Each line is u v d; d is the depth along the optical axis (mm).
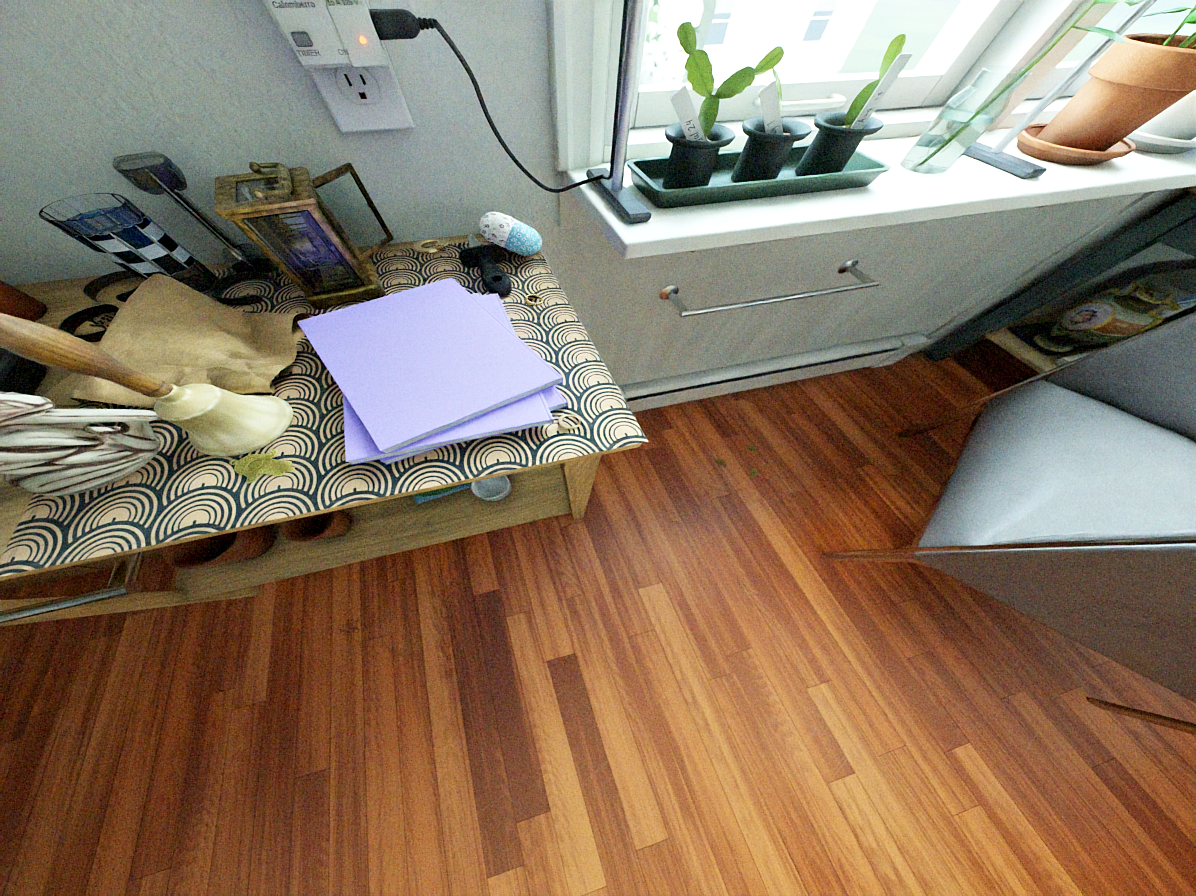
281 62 318
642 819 700
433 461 298
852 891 652
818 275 808
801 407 1281
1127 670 848
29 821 688
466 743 759
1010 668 847
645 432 1212
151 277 355
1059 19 434
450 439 289
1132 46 395
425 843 678
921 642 875
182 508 272
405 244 485
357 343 338
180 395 257
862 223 409
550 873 659
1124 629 538
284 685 811
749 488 1100
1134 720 795
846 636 880
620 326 812
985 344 1480
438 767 738
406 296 379
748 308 867
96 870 654
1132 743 773
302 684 813
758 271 745
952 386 1347
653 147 462
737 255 686
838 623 896
